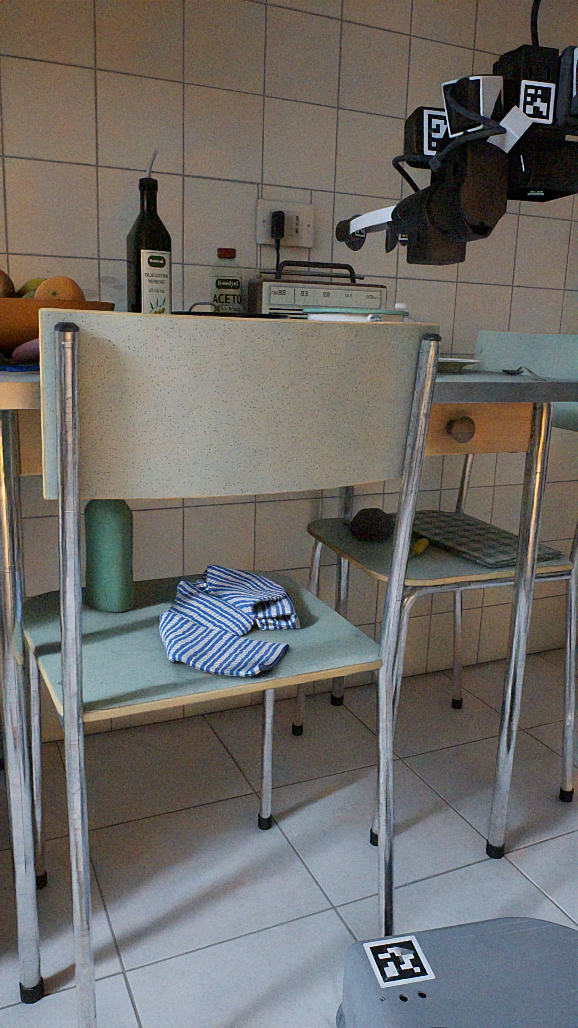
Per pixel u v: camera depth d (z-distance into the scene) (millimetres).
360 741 1539
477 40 1529
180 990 943
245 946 1015
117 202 1321
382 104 1478
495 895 1122
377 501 1684
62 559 655
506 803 1180
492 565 1192
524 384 959
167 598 1020
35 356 932
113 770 1411
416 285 1600
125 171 1315
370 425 747
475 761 1479
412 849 1219
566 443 1872
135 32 1270
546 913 1088
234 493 699
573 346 1276
